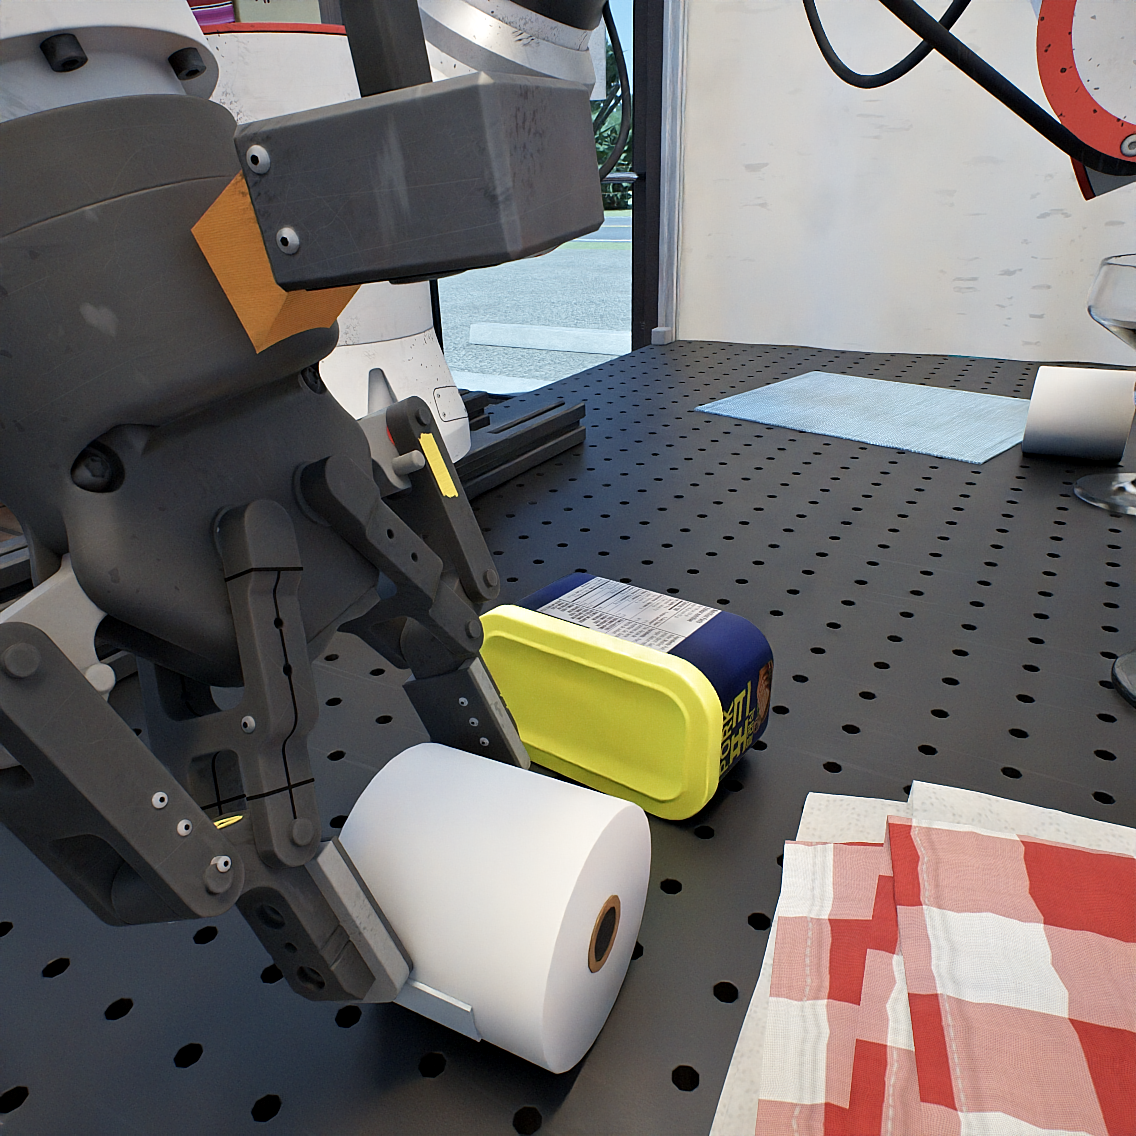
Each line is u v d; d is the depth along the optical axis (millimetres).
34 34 131
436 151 116
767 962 220
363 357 454
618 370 901
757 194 953
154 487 156
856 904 228
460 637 223
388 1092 194
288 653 165
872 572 434
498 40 481
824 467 589
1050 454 589
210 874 144
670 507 527
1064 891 219
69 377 139
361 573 198
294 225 128
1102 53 245
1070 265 837
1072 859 225
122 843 136
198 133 150
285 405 190
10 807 139
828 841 254
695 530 492
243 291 146
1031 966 200
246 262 143
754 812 274
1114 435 553
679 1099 191
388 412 230
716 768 259
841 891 234
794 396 768
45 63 138
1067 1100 172
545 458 616
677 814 267
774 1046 195
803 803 278
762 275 983
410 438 228
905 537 474
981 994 195
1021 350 878
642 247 2350
